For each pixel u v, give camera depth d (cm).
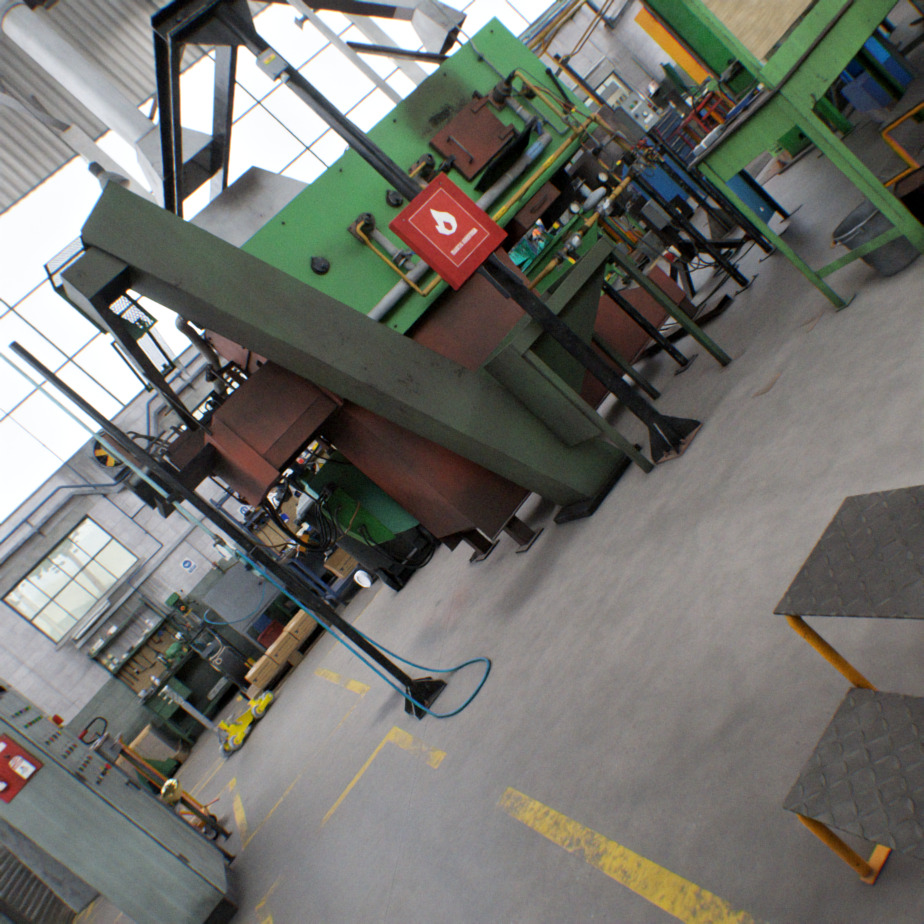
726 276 569.7
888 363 272.5
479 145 487.9
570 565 384.5
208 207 450.7
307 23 1447.8
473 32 1551.5
